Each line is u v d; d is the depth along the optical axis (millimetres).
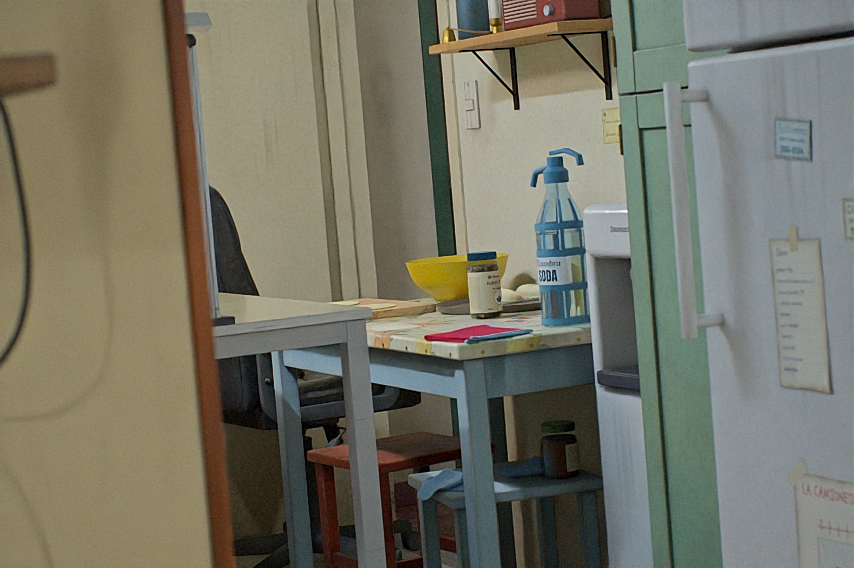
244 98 5465
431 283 4365
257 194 5490
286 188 5530
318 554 5369
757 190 2473
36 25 1435
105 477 1468
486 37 4206
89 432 1461
